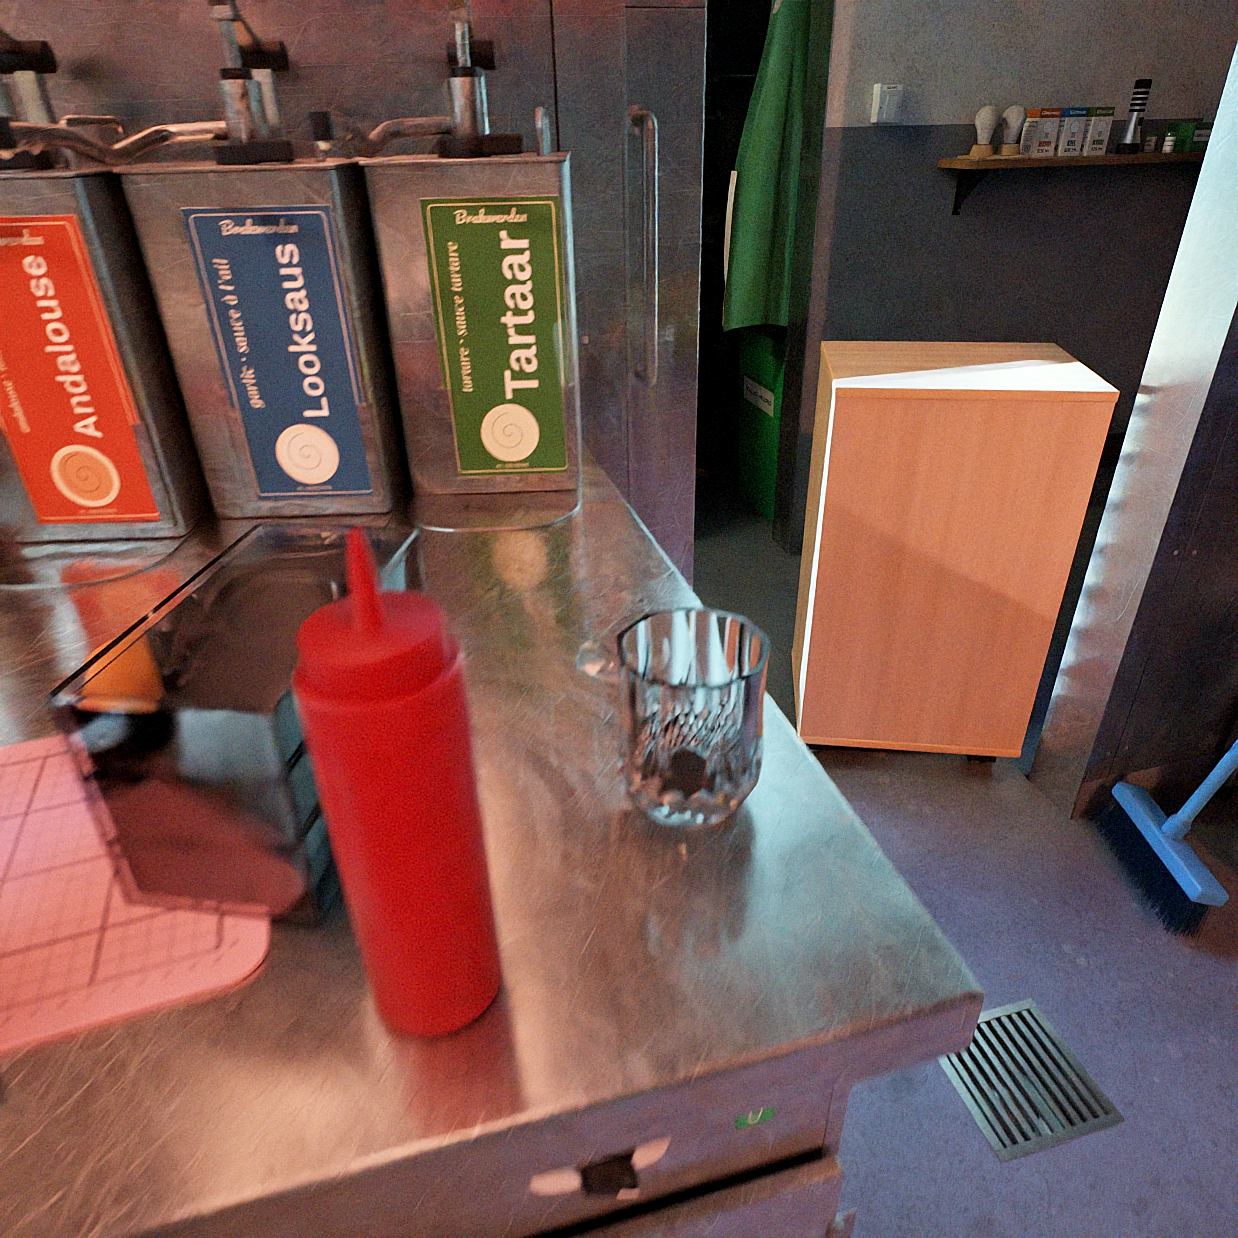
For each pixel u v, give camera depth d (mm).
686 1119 336
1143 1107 1196
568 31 838
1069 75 2256
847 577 1601
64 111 766
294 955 375
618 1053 332
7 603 664
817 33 2118
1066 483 1459
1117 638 1501
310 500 776
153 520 741
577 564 703
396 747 268
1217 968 1388
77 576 696
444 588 671
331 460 761
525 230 713
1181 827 1470
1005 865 1588
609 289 966
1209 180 1214
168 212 663
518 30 827
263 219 662
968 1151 1150
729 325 2499
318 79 804
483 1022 345
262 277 683
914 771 1822
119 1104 319
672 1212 468
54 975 364
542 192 704
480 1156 311
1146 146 2348
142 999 353
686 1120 336
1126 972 1385
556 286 736
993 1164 1135
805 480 2638
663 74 996
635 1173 411
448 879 304
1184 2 2244
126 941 379
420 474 822
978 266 2449
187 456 767
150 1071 330
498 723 518
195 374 726
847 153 2201
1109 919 1477
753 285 2440
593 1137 324
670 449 1227
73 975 364
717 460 3525
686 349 1162
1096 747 1604
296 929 387
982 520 1511
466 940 322
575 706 531
